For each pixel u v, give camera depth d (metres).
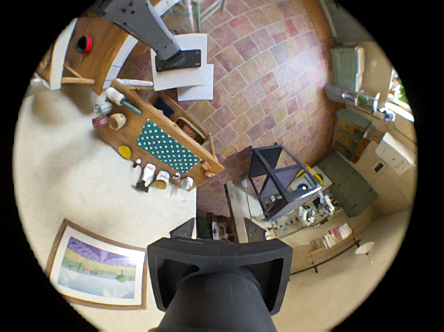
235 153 1.557
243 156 1.620
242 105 1.044
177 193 0.749
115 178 0.394
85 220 0.158
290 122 1.222
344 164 1.403
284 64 0.645
